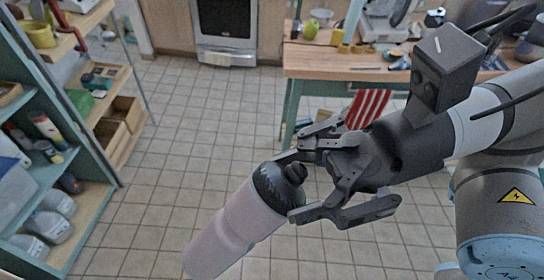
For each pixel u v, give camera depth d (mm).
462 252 253
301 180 252
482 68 1439
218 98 2857
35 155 1542
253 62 3158
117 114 2331
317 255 1743
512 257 221
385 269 1708
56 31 1418
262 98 2905
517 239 225
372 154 256
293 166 248
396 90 1566
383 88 1558
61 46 1348
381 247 1807
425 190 2153
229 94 2917
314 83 1545
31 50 1245
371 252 1779
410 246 1824
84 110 1652
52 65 1802
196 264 339
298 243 1792
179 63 3249
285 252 1744
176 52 3305
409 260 1757
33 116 1400
